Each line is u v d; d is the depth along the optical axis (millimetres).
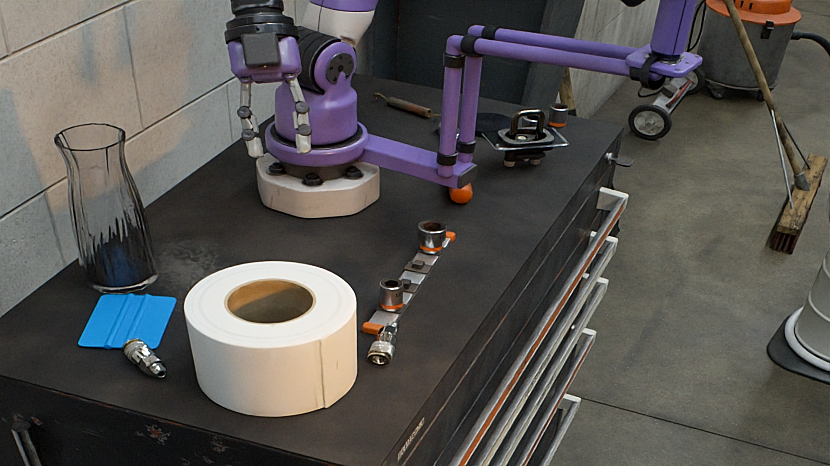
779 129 3106
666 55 969
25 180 1168
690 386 2593
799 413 2563
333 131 1194
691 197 3321
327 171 1238
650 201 3270
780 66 3895
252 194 1291
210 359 943
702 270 2999
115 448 1040
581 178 1412
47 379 997
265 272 995
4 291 1214
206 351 938
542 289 1412
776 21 3641
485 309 1160
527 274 1281
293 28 966
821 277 2564
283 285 994
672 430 2462
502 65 1838
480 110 1539
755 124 3809
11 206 1164
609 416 2473
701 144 3624
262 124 1436
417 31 1831
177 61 1344
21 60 1077
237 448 981
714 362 2677
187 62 1366
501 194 1355
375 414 1011
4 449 1106
